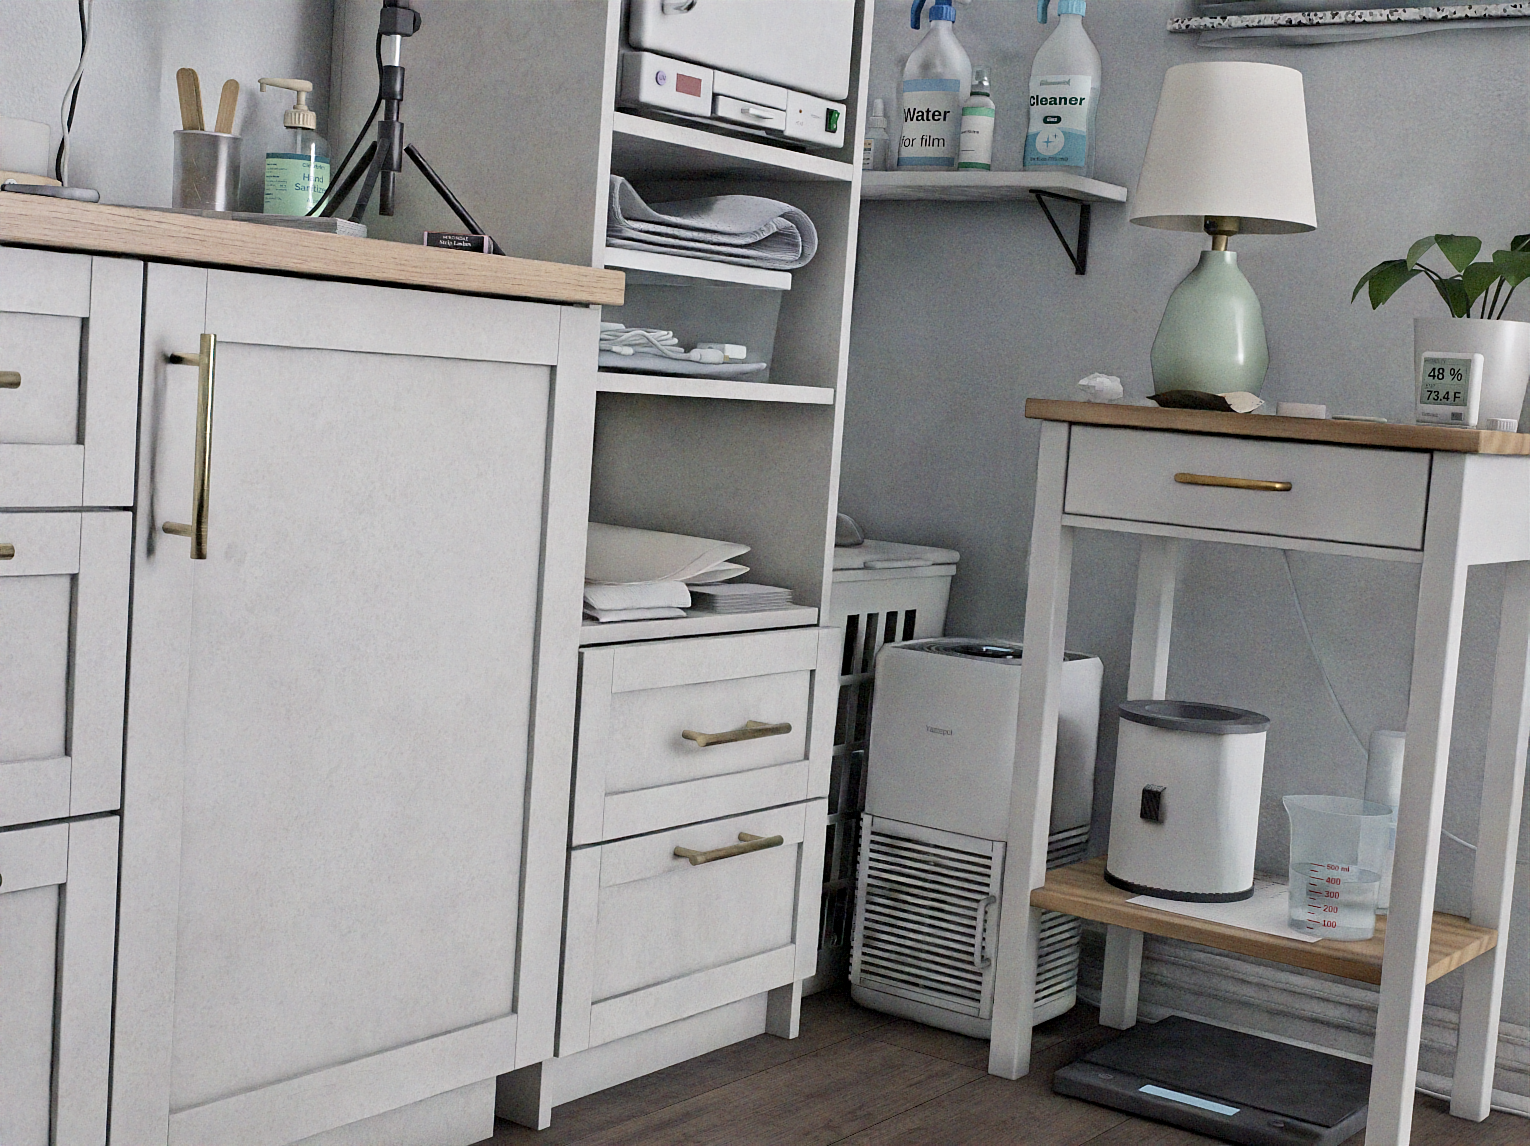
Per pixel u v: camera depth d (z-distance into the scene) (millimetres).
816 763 2410
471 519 1888
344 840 1806
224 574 1669
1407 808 2098
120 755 1598
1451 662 2081
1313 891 2221
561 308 1941
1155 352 2406
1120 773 2400
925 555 2699
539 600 1968
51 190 1495
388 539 1808
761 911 2368
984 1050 2476
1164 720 2340
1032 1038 2535
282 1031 1772
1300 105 2354
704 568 2390
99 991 1606
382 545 1803
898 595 2670
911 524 2859
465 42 2122
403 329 1785
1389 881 2340
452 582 1877
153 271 1573
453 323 1831
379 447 1788
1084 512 2296
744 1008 2443
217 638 1671
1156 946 2661
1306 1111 2247
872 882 2579
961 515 2813
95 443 1549
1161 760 2350
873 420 2889
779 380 2441
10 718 1526
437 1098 2018
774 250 2361
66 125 1827
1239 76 2320
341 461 1755
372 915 1843
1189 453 2222
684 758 2222
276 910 1752
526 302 1903
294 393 1706
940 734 2515
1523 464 2223
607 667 2090
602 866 2119
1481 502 2124
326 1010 1811
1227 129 2316
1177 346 2375
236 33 2134
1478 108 2399
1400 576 2469
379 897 1847
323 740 1773
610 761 2123
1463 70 2407
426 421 1829
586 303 1971
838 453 2411
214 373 1576
